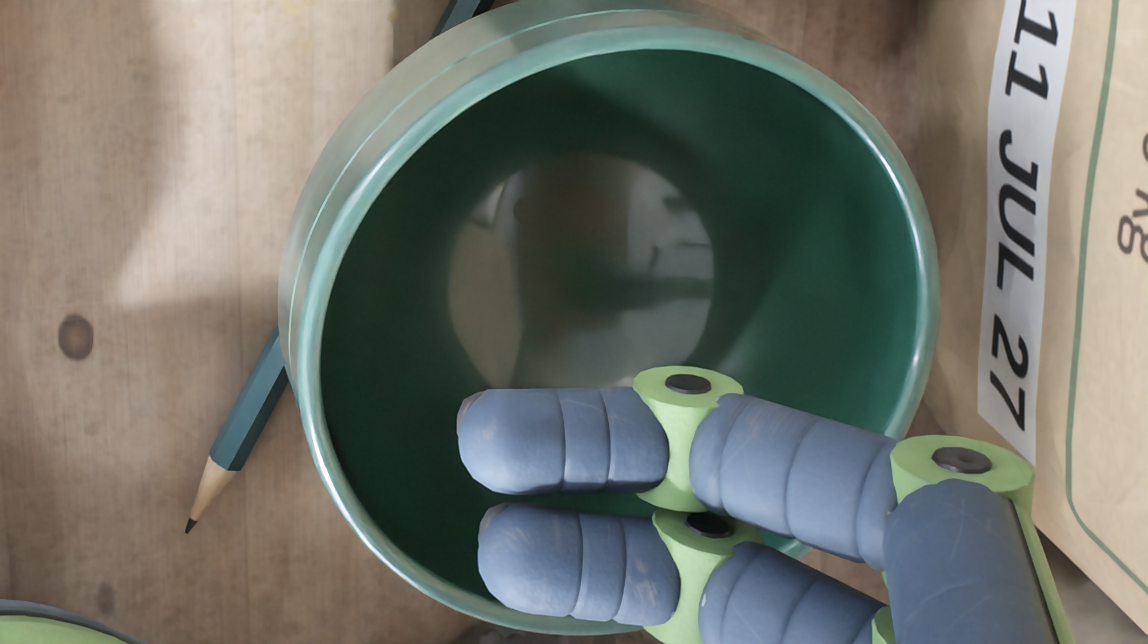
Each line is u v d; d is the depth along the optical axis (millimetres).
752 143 334
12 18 336
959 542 183
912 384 305
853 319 324
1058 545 335
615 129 347
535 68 278
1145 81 283
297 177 354
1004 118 324
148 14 339
